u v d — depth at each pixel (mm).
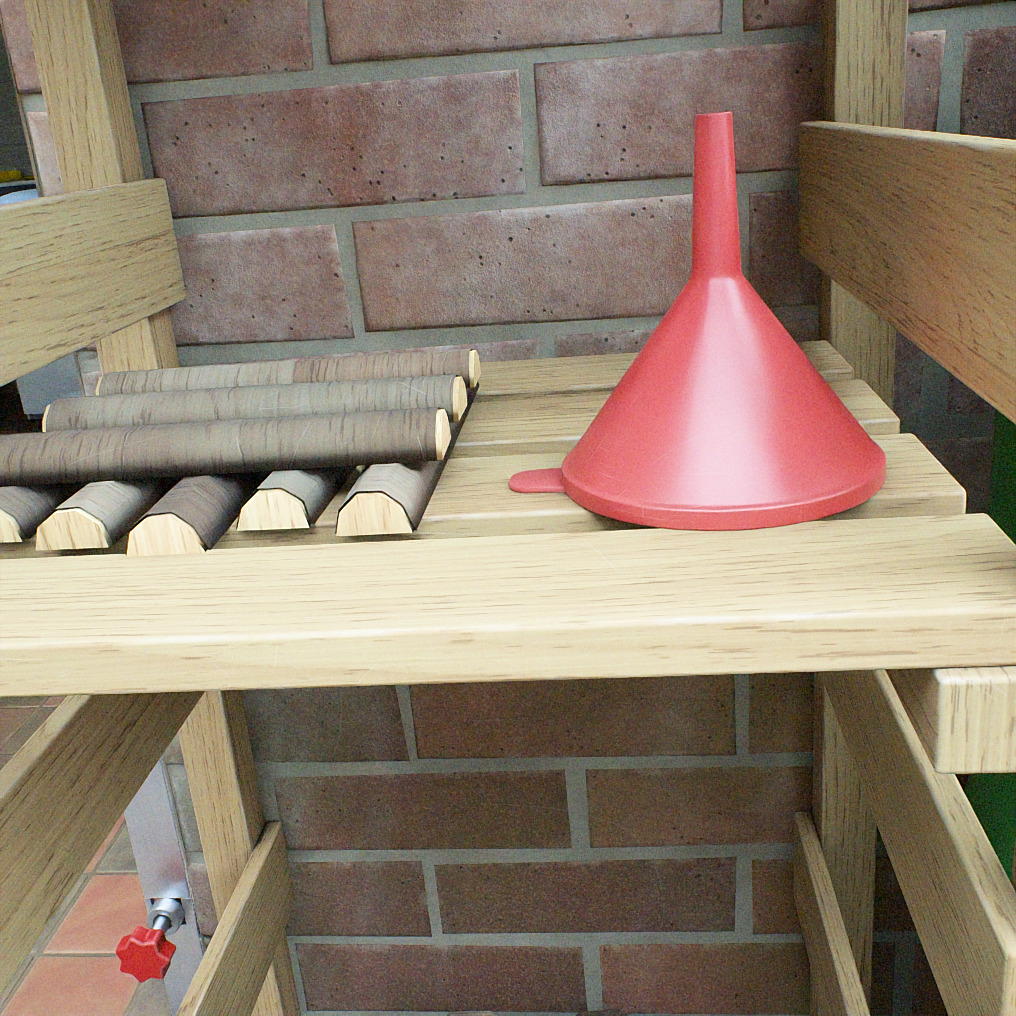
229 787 743
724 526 354
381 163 634
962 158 325
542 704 748
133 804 814
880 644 296
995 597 295
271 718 771
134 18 618
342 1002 855
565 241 640
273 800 798
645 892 795
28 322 482
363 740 771
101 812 526
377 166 635
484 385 571
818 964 674
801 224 606
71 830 498
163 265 630
